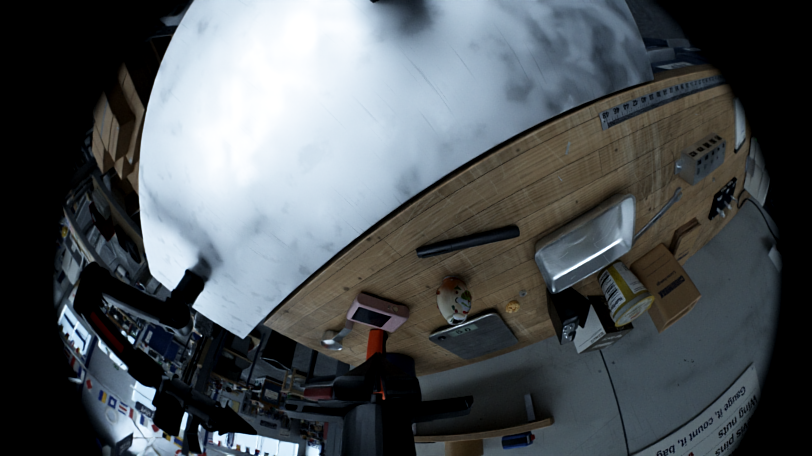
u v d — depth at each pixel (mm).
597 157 167
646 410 230
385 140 170
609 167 173
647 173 162
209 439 4102
